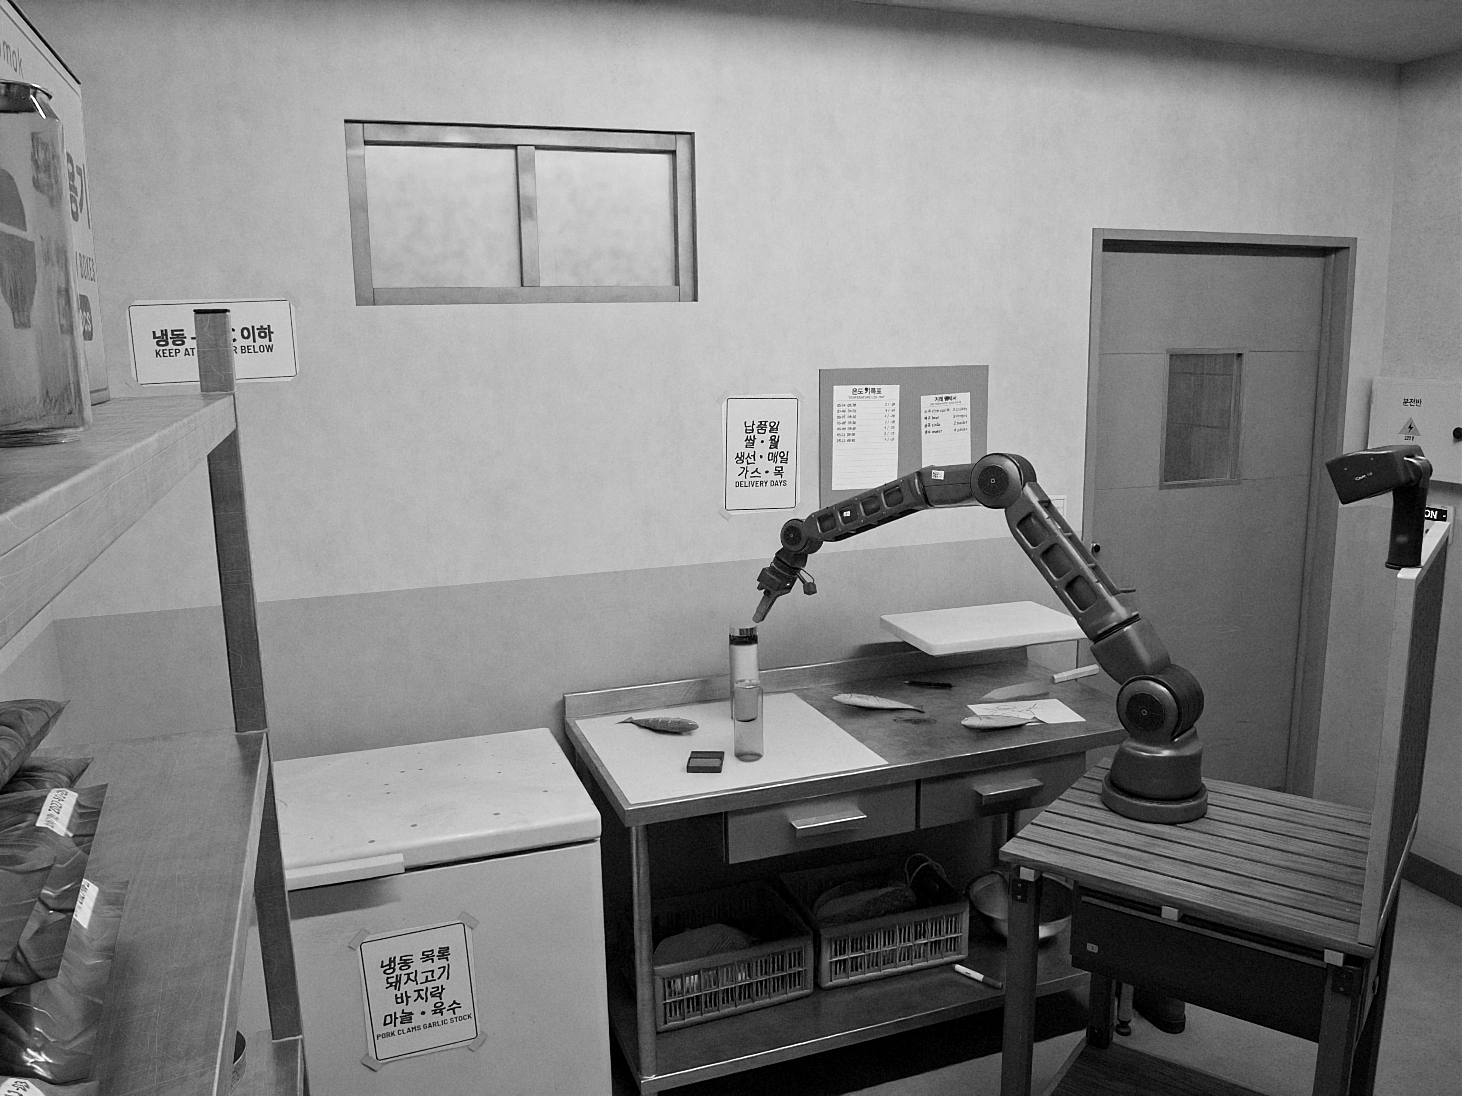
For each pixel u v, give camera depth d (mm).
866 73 2778
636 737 2613
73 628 2382
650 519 2784
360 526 2552
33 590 332
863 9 2747
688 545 2829
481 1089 2194
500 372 2601
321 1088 2083
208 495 2431
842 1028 2523
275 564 2503
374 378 2509
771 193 2748
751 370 2808
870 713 2754
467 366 2573
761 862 3055
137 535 2396
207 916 780
